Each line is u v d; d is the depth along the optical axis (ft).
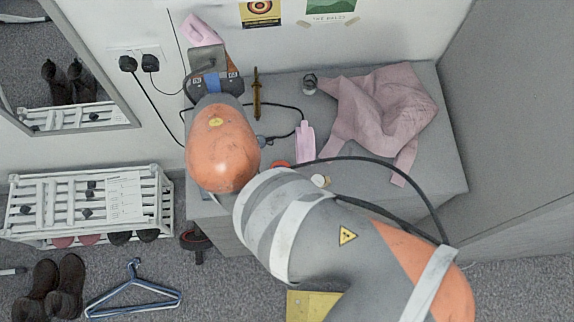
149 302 6.184
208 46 2.455
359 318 1.465
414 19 3.800
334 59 4.258
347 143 3.991
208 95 2.503
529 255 5.988
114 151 5.783
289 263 1.761
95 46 3.691
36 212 5.608
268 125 4.051
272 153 3.946
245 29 3.684
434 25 3.913
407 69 4.248
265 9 3.471
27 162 5.825
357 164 3.917
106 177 5.869
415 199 4.074
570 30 2.541
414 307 1.432
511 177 3.285
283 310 6.167
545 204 2.920
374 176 3.876
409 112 3.795
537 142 2.937
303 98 4.163
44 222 5.669
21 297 5.625
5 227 5.596
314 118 4.085
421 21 3.837
